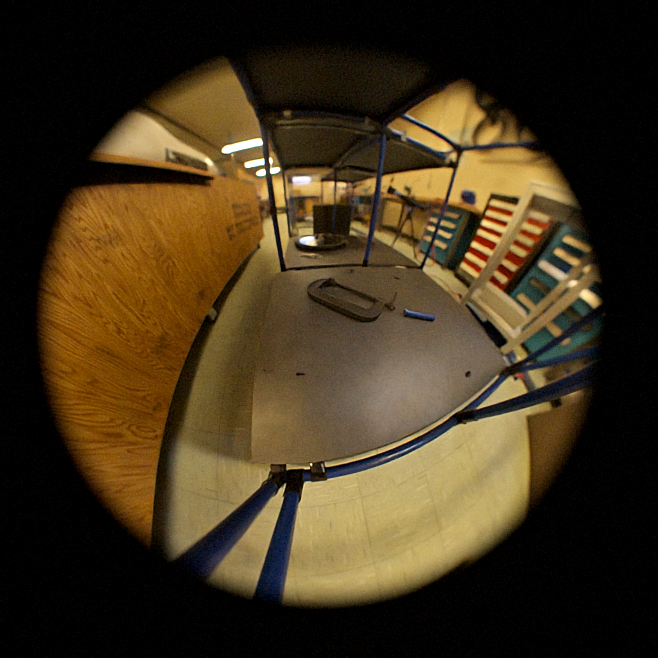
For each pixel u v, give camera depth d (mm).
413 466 238
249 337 593
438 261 1314
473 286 537
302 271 701
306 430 238
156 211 197
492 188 483
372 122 189
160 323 276
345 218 1469
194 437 278
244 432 326
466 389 254
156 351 250
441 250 1201
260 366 340
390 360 347
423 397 266
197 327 463
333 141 381
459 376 286
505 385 322
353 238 1245
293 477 168
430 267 1223
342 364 346
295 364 347
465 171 648
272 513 164
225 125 1092
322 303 495
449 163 273
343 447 212
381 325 436
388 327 429
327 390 300
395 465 252
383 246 1097
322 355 365
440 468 209
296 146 426
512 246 411
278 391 297
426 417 231
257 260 1258
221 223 612
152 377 217
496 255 350
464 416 197
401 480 216
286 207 914
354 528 135
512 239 308
